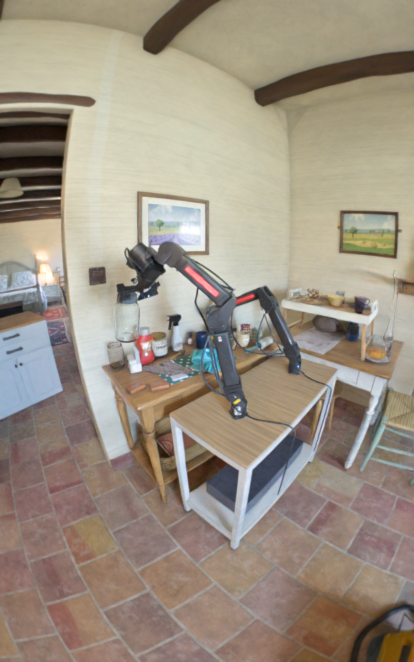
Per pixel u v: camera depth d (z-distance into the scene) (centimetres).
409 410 110.5
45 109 61.2
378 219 137.5
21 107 52.3
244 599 54.4
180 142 110.6
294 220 190.5
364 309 127.9
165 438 129.2
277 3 41.7
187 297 140.0
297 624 38.3
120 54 67.5
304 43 70.9
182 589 59.2
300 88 110.0
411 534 64.7
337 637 26.5
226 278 157.9
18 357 166.3
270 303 108.7
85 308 101.1
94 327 106.0
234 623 42.7
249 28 64.8
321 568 64.2
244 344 134.5
